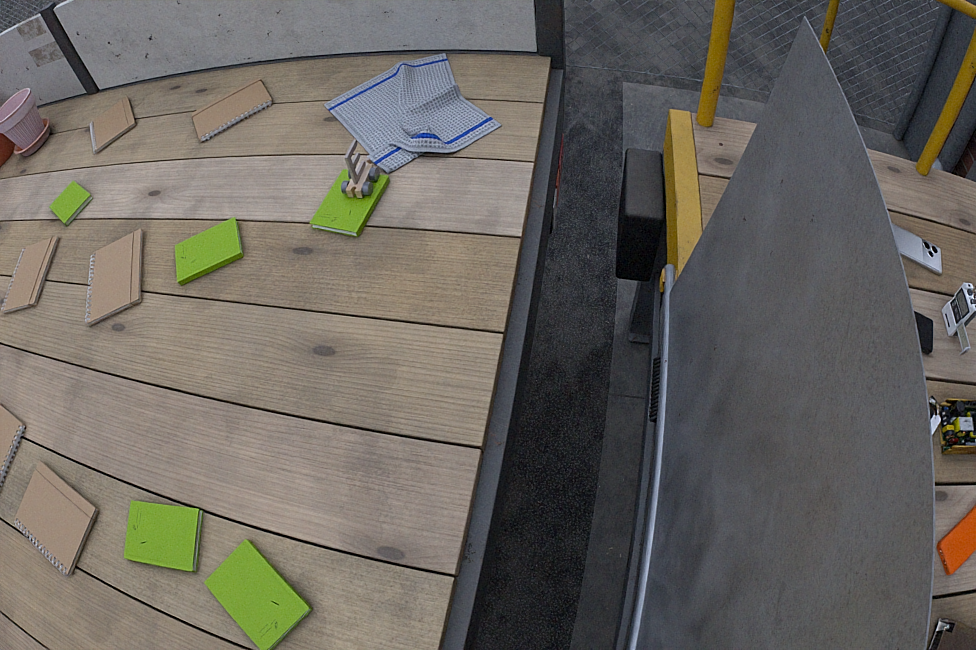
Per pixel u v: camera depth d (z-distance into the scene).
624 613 1.134
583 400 1.785
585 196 2.191
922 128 1.953
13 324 1.126
